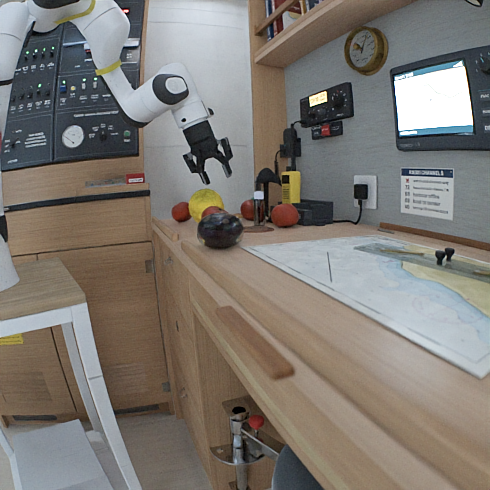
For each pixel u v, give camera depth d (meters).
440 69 0.449
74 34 0.921
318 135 0.900
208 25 1.362
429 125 0.517
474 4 0.269
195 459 0.934
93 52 0.586
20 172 0.974
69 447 0.656
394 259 0.406
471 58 0.372
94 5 0.483
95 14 0.498
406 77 0.538
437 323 0.206
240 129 1.548
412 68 0.515
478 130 0.411
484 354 0.151
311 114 0.881
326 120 0.844
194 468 0.890
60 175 1.041
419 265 0.369
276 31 0.868
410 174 0.611
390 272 0.347
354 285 0.309
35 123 0.956
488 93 0.363
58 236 0.891
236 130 1.542
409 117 0.562
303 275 0.351
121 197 0.935
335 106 0.775
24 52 0.856
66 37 0.911
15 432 0.904
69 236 0.905
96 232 0.936
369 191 0.737
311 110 0.901
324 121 0.855
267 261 0.421
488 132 0.389
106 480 0.588
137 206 0.970
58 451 0.630
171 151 1.448
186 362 0.756
